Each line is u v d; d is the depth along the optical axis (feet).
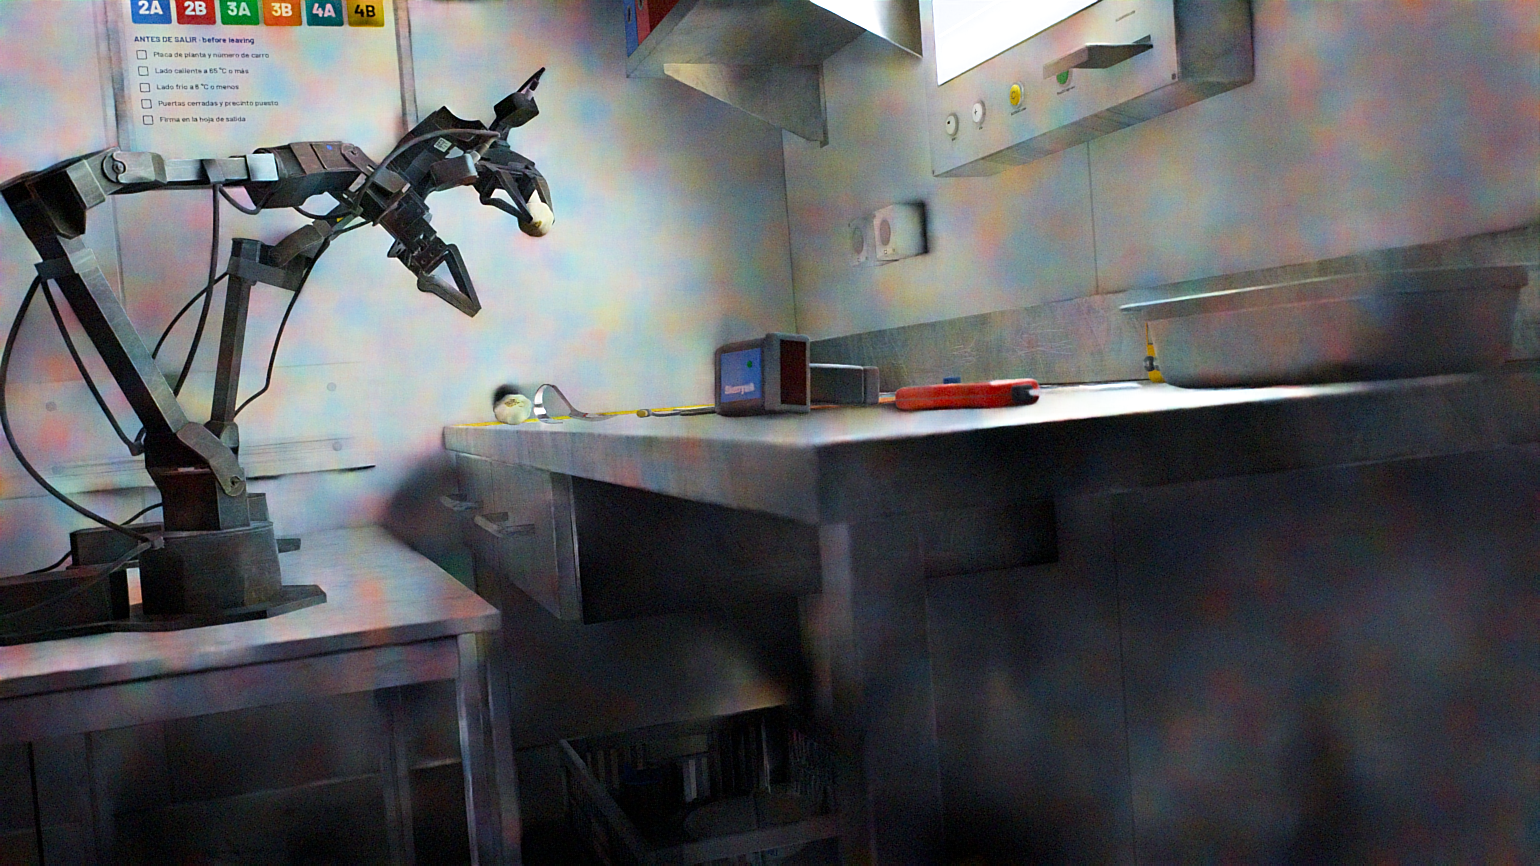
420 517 7.456
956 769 6.608
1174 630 4.810
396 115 7.361
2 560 6.778
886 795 2.102
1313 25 3.909
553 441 4.014
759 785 7.477
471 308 4.833
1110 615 5.193
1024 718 5.912
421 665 3.747
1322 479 4.038
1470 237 3.329
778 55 7.174
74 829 6.850
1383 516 3.821
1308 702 4.182
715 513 4.489
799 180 7.918
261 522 4.361
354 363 7.263
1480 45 3.375
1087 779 5.459
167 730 7.047
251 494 6.175
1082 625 5.391
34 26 6.783
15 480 6.733
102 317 3.930
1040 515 4.902
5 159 6.750
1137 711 5.076
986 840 6.367
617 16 7.774
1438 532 3.638
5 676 3.374
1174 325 3.139
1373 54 3.706
